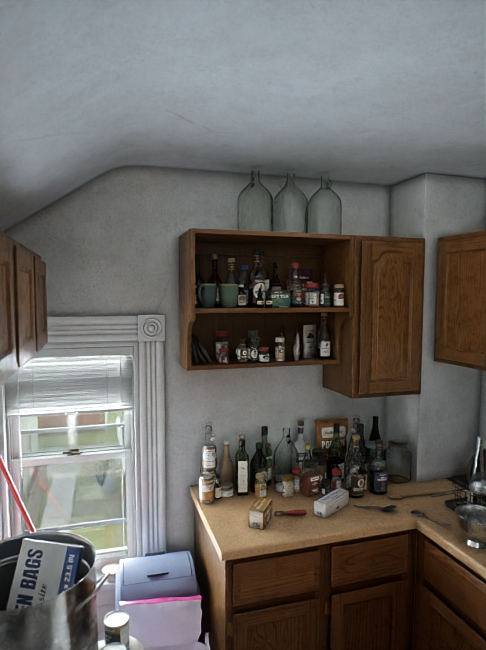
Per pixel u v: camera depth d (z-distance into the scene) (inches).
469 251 81.50
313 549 72.87
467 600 66.45
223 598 70.15
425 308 90.58
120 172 83.39
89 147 64.09
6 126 42.97
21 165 54.71
